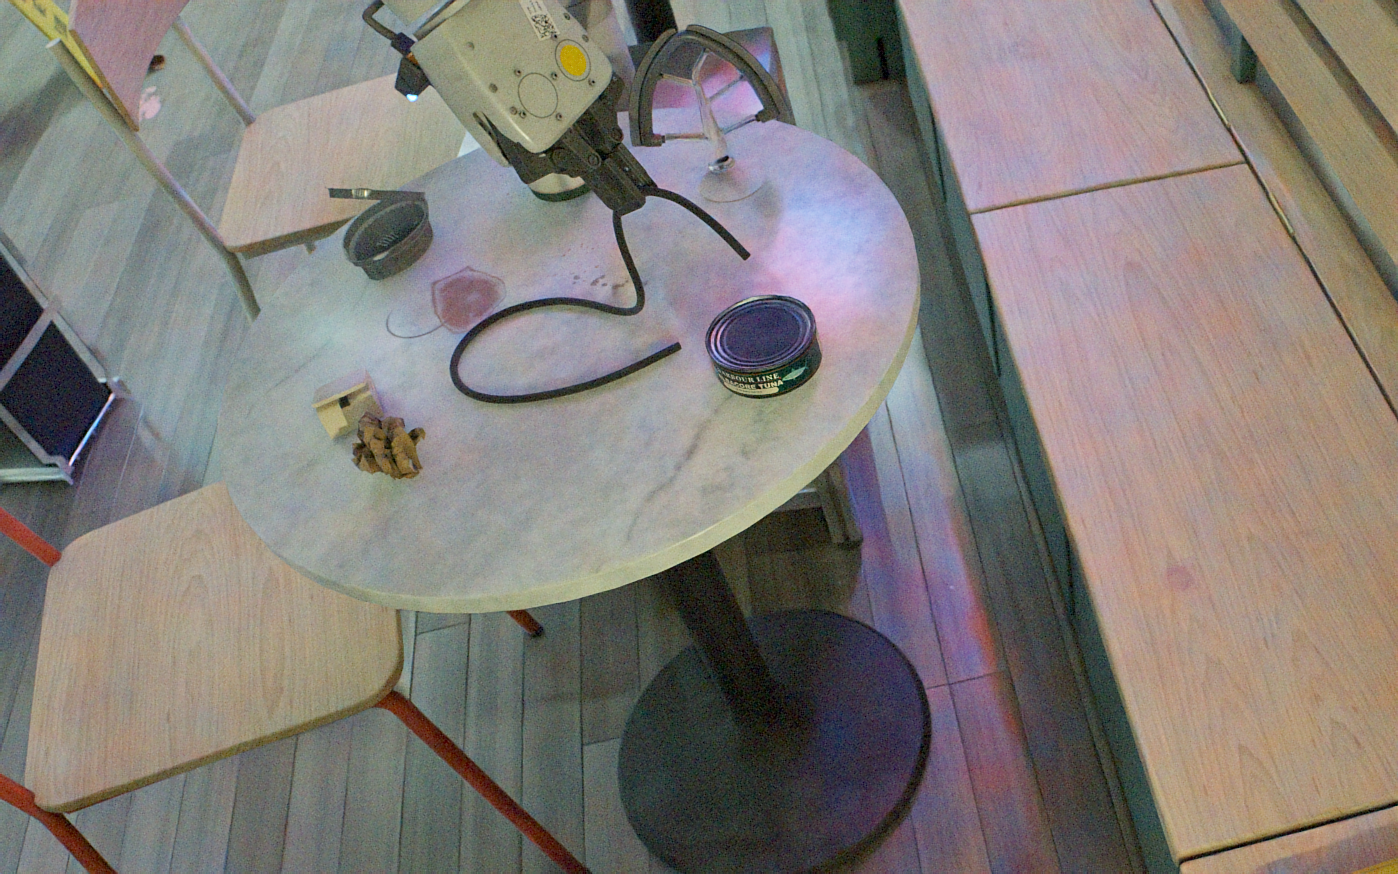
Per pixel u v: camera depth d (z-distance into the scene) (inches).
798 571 70.08
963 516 71.94
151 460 78.44
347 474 35.65
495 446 36.00
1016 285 57.05
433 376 38.02
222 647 46.69
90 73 109.02
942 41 70.51
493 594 32.80
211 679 45.78
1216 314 55.26
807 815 59.73
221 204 96.17
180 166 100.36
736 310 37.23
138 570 49.34
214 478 77.03
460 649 67.88
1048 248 58.56
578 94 31.03
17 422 72.91
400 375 38.14
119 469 78.12
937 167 80.49
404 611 69.68
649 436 35.90
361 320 39.93
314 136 68.84
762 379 35.83
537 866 59.79
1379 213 50.44
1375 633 44.72
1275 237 58.35
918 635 67.09
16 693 67.42
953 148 63.90
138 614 47.91
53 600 48.60
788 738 60.85
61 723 44.82
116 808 62.51
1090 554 47.46
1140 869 58.48
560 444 35.90
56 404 76.82
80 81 54.04
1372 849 39.75
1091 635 54.27
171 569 49.27
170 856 60.69
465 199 43.72
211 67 67.05
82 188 99.77
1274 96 66.40
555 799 61.99
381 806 62.10
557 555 33.37
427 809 61.91
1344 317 54.84
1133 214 59.85
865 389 36.62
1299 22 54.73
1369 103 54.80
